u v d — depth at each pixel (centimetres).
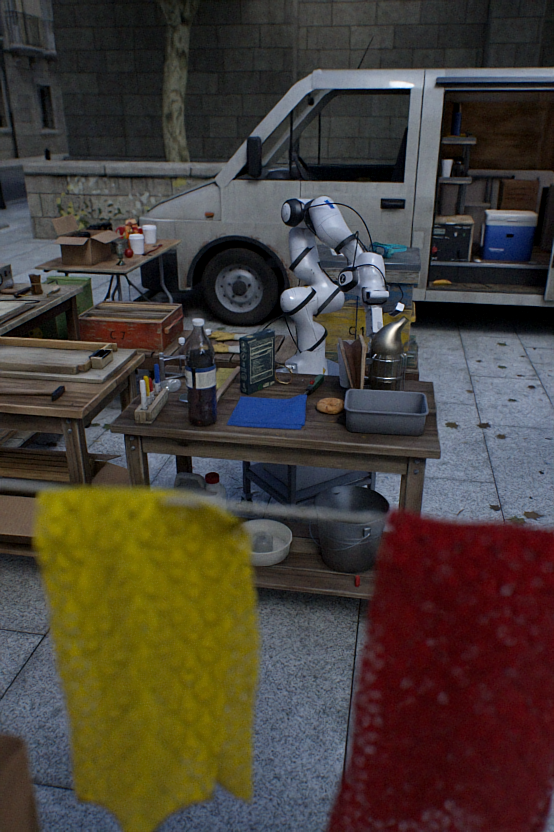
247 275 549.6
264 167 679.4
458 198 588.7
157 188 850.0
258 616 239.1
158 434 199.0
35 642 227.0
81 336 377.9
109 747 70.2
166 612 67.7
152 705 70.2
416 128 482.4
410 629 57.1
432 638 56.7
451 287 524.7
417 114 479.6
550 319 589.4
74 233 446.8
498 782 61.2
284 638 229.1
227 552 60.5
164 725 66.4
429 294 523.8
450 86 471.5
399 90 626.3
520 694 57.4
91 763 70.6
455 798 62.4
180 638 65.3
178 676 67.0
